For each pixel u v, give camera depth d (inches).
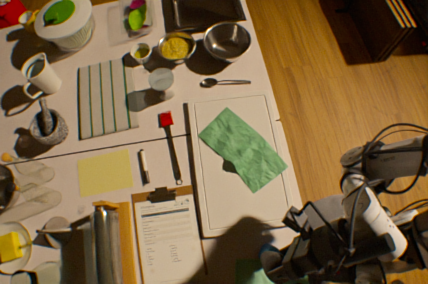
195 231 36.11
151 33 47.29
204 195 37.21
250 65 45.08
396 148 22.59
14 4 69.05
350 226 17.39
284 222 21.24
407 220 29.65
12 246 33.22
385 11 68.76
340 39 83.43
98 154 39.69
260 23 84.87
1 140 40.24
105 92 42.94
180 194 37.79
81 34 46.58
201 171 38.33
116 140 40.46
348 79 78.32
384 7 68.73
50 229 33.30
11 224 35.15
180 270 34.36
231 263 34.88
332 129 72.83
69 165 39.05
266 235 36.14
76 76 44.28
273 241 35.87
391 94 76.94
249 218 36.15
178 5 49.60
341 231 19.06
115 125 40.94
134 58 43.45
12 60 45.67
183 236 35.87
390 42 70.50
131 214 36.86
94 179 38.37
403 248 17.26
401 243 17.31
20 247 34.33
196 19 48.37
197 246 35.45
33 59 39.08
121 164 39.18
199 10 49.15
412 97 76.79
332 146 71.19
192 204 37.33
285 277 22.12
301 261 20.84
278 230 36.37
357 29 84.30
